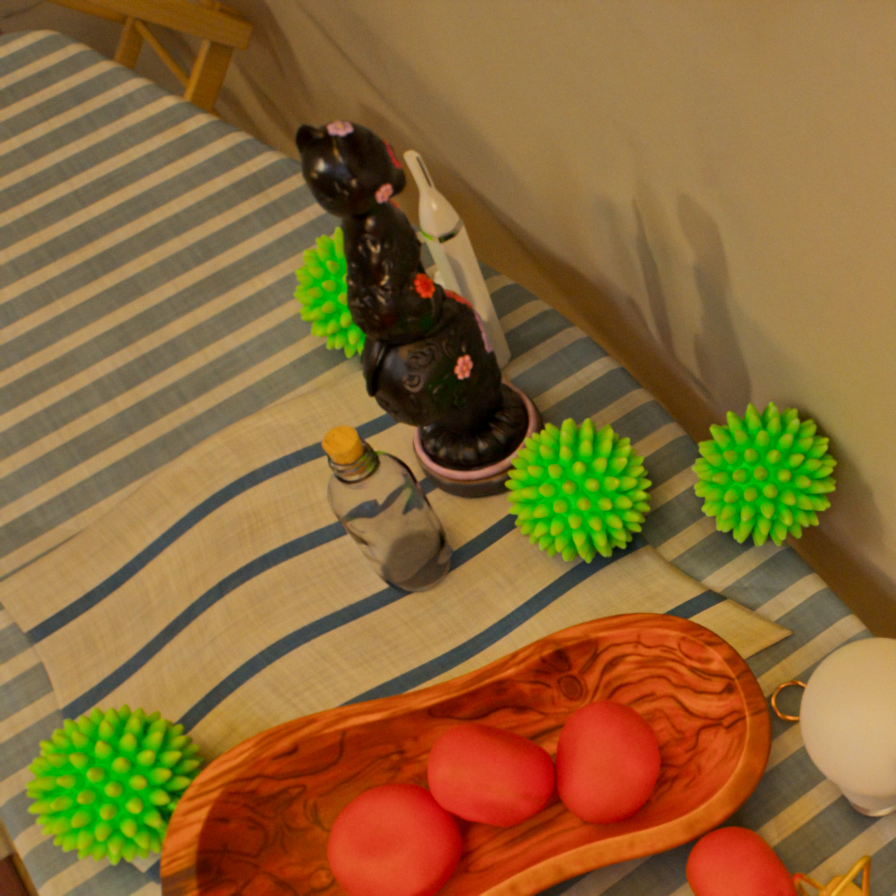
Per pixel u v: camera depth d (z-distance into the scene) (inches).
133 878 21.05
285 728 20.06
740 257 21.02
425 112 32.52
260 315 26.68
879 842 20.68
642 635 20.68
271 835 20.20
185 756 20.63
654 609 22.86
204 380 25.93
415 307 20.03
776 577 23.09
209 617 23.29
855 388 20.31
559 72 22.86
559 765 19.81
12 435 25.53
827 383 21.15
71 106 30.04
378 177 17.95
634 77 20.22
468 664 22.57
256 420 25.34
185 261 27.51
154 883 20.99
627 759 18.94
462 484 23.75
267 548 23.93
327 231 27.71
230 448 25.05
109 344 26.52
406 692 22.37
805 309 20.09
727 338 23.88
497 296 26.58
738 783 19.47
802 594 22.90
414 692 20.29
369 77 35.35
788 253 19.37
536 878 18.93
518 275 34.71
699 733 20.88
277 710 22.34
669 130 20.32
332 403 25.44
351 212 18.21
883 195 15.99
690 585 23.02
